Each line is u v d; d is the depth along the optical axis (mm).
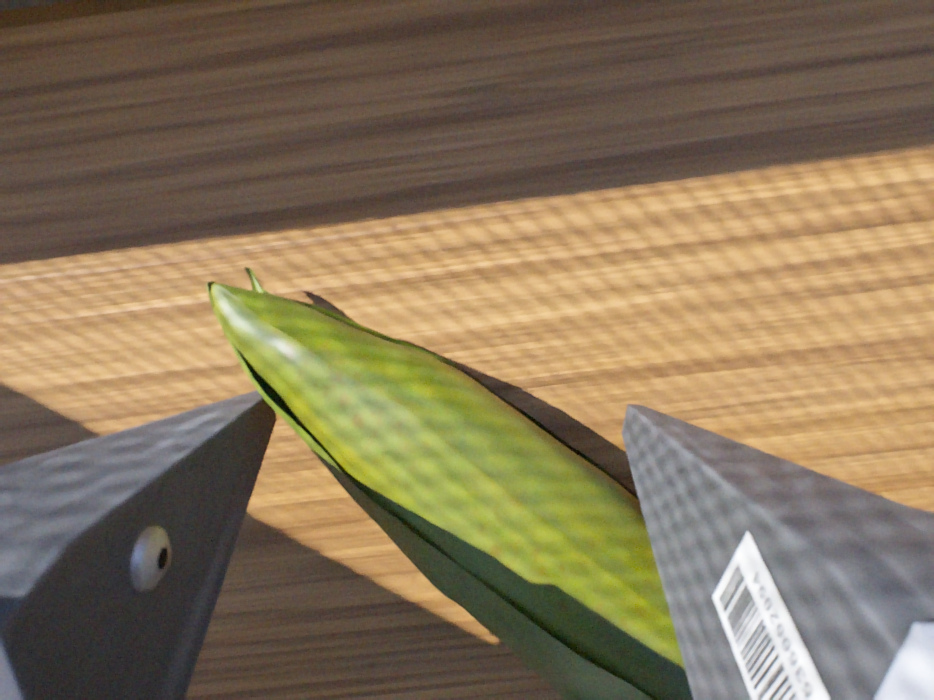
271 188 87
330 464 83
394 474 80
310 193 88
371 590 128
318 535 120
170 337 98
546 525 82
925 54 81
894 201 91
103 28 77
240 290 81
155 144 84
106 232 89
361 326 88
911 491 119
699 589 70
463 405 82
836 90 83
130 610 54
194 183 86
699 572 71
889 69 82
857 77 82
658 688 90
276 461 111
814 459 114
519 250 93
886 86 83
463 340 100
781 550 54
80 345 98
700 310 99
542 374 104
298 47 78
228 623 132
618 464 114
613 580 85
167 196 87
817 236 93
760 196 90
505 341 100
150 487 57
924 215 92
